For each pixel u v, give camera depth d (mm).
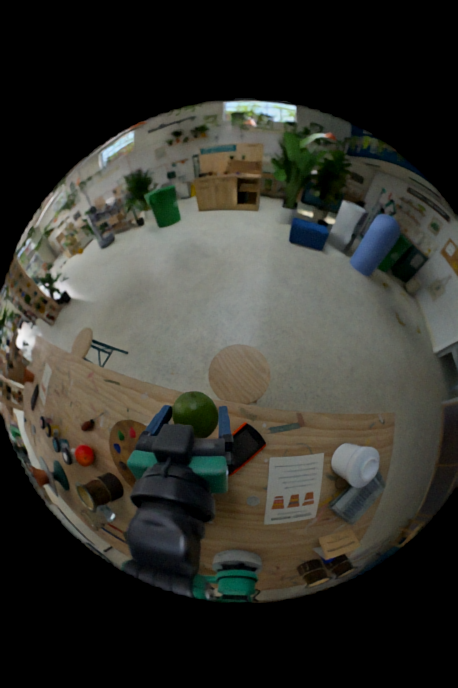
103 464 238
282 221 2166
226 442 113
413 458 720
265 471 273
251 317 1321
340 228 1589
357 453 212
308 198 2904
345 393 1067
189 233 2010
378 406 1009
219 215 2353
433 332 1265
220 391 631
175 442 80
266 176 2505
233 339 1235
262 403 1044
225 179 1753
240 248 1770
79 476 188
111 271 1711
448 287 749
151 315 1328
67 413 275
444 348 1002
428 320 1375
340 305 1424
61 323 1338
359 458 202
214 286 1468
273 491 251
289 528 201
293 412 326
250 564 115
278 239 1915
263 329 1276
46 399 270
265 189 3108
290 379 1114
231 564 114
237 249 1758
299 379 1114
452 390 953
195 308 1355
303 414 324
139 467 66
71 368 342
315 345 1229
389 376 1117
